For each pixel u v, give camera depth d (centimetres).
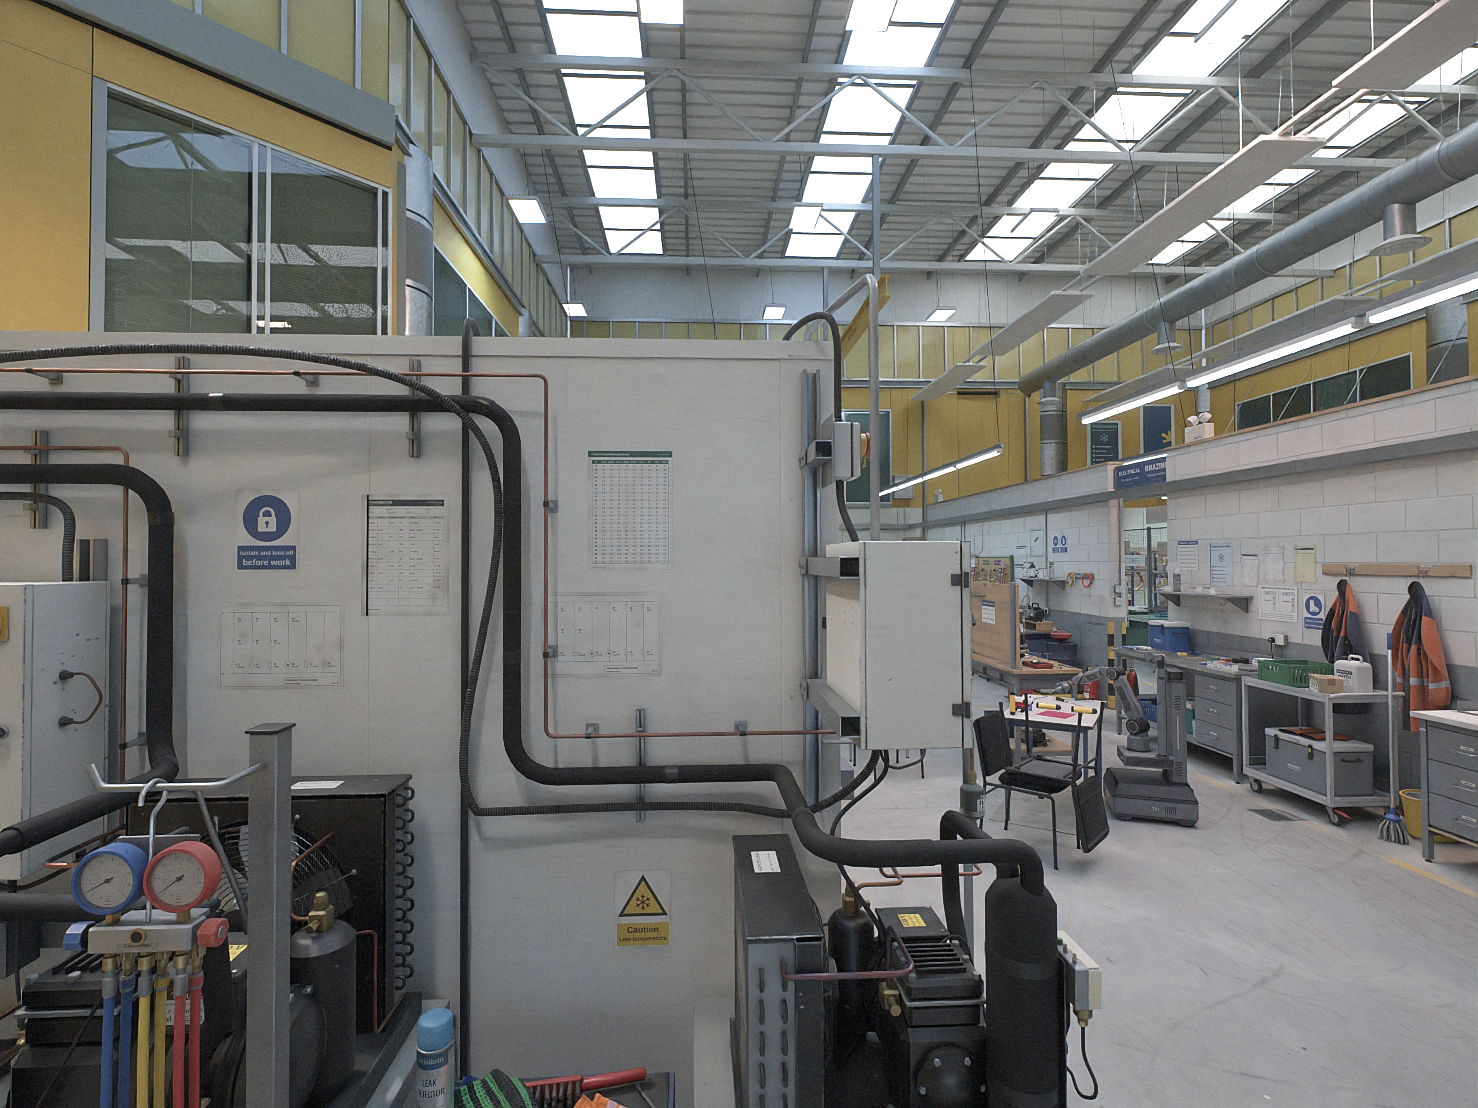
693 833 181.4
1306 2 878.6
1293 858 445.8
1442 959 333.3
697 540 182.9
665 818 181.1
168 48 547.5
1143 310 1176.4
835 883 182.9
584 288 1661.4
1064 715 513.0
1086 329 1724.2
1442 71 1001.8
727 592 183.1
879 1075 142.9
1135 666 1239.1
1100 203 1370.0
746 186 1315.6
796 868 142.4
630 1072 152.0
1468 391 476.3
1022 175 1281.4
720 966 181.2
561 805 173.8
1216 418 1694.9
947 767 643.1
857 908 151.4
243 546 176.7
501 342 180.6
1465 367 1145.3
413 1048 155.8
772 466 184.3
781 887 134.2
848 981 152.0
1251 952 339.8
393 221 687.9
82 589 162.9
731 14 897.5
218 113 577.1
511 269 1142.7
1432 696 488.6
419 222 726.5
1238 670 610.0
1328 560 581.5
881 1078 142.1
